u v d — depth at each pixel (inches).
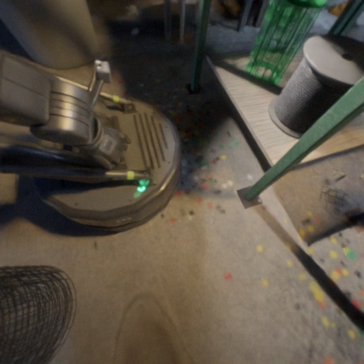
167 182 23.80
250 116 31.91
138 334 24.25
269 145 29.42
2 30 49.43
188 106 43.56
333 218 34.16
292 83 27.40
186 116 42.08
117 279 26.75
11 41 47.88
